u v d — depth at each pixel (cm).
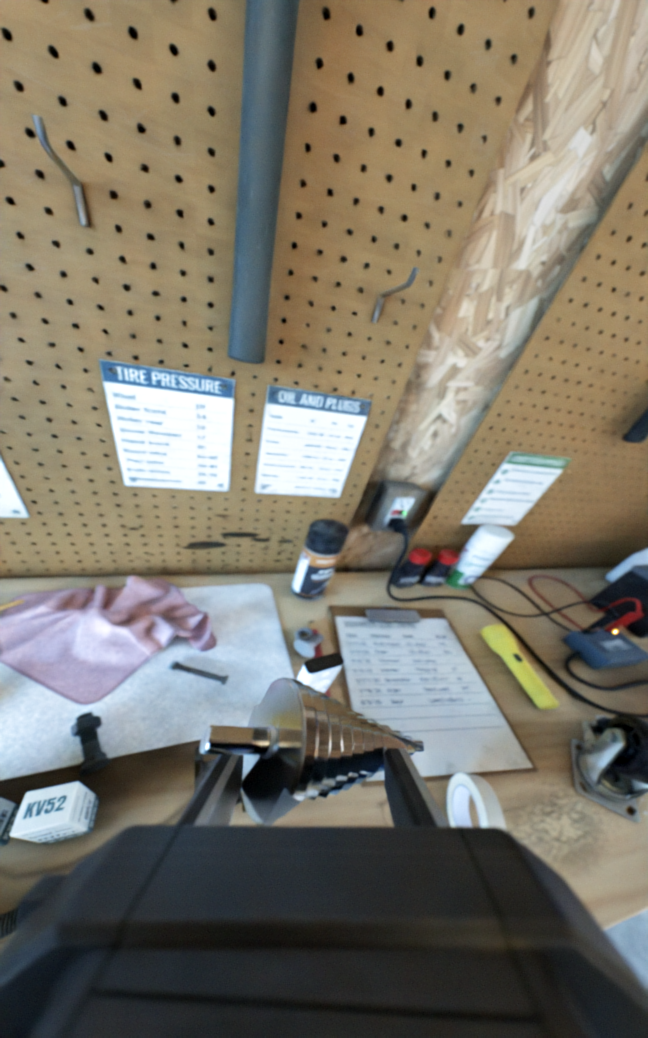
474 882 6.7
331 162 29.1
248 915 6.0
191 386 39.6
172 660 46.1
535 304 43.0
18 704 37.9
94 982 5.2
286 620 56.9
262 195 26.7
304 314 36.9
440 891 6.5
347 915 6.1
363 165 29.8
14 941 6.3
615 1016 5.7
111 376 37.2
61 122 24.9
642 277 41.2
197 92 25.2
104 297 32.5
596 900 31.7
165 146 26.7
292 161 28.6
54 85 23.8
